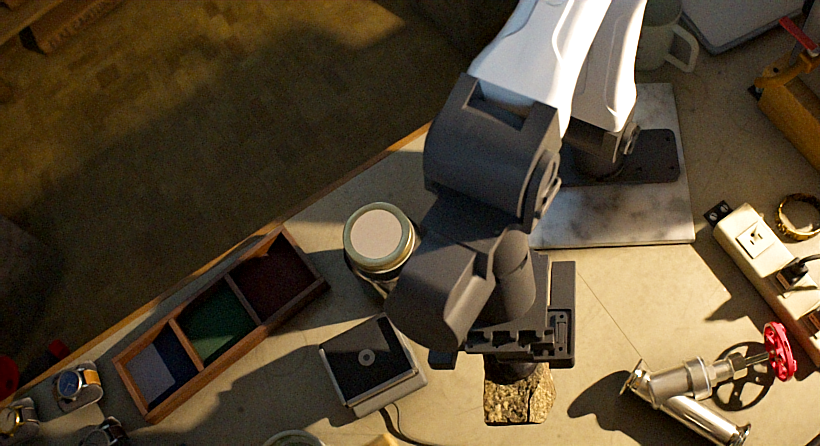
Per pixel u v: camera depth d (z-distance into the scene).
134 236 2.026
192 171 2.076
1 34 2.204
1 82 2.270
